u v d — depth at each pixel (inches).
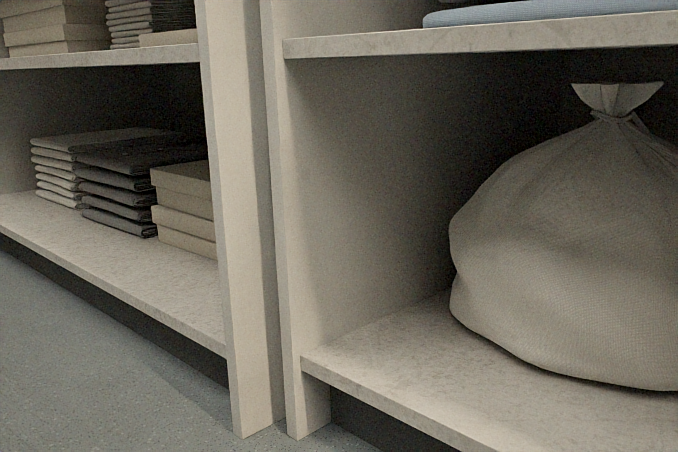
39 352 35.46
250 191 24.66
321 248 25.44
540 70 35.31
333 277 26.22
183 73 67.93
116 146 54.40
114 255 39.91
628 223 20.79
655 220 20.29
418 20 27.27
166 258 38.93
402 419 21.84
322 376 24.75
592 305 20.96
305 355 25.51
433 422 20.75
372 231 27.48
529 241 22.46
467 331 27.21
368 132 26.23
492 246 24.10
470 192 32.40
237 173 24.08
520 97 34.29
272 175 23.72
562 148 23.75
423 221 29.97
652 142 22.48
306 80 23.39
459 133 30.83
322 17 23.42
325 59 23.87
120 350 35.36
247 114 23.94
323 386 26.93
